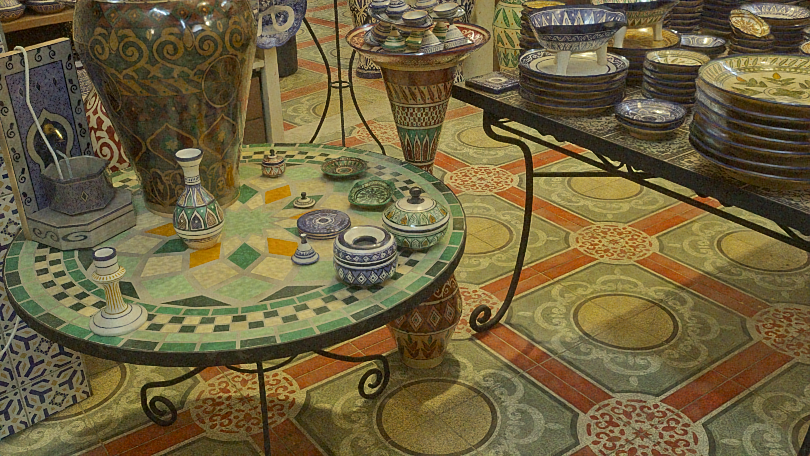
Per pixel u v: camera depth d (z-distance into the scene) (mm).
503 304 2223
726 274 2449
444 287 1941
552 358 2090
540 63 1713
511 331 2202
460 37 1665
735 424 1852
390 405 1935
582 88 1607
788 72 1408
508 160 3286
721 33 2143
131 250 1446
